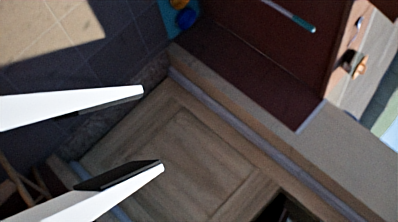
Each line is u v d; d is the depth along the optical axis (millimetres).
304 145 1984
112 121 2409
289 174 2186
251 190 2172
